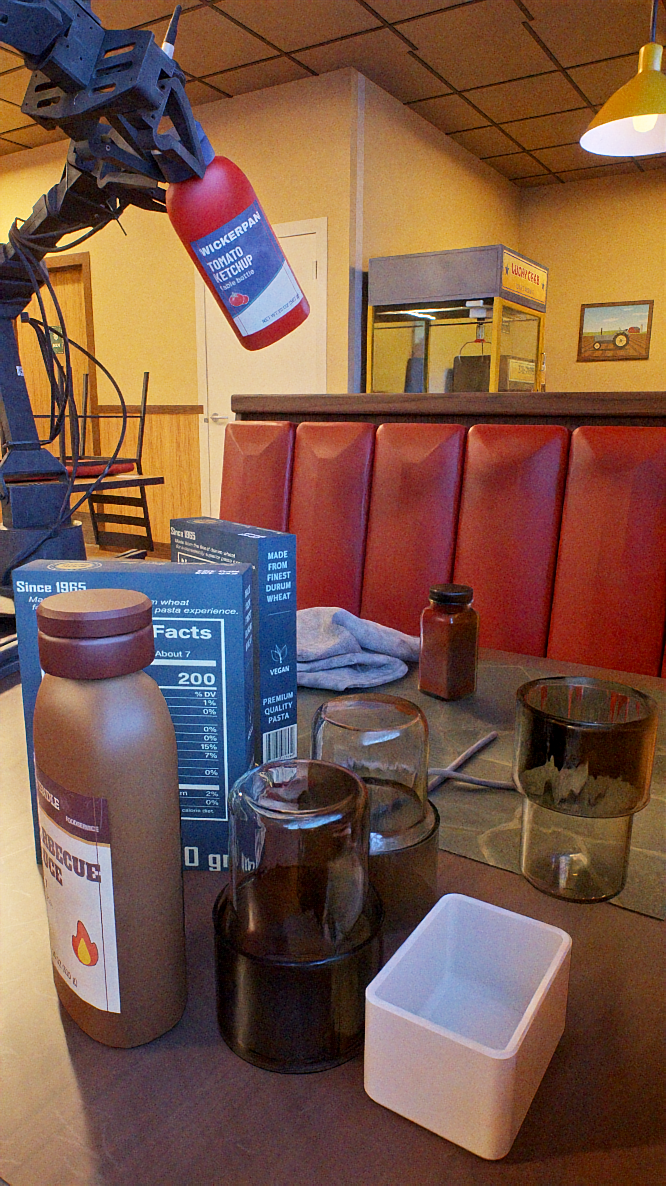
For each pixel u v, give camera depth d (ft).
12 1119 1.046
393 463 4.787
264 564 1.898
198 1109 1.064
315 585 5.119
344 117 14.176
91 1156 0.995
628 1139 1.025
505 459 4.416
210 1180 0.966
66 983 1.199
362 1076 1.119
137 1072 1.123
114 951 1.113
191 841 1.603
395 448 4.777
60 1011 1.236
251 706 1.616
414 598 4.755
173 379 17.442
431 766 2.101
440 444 4.630
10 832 1.759
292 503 5.242
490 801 1.913
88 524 20.297
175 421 17.639
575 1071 1.131
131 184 2.437
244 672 1.518
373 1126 1.041
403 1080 1.033
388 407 4.983
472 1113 0.983
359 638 2.902
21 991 1.277
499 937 1.236
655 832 1.777
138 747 1.065
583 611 4.231
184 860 1.614
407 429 4.769
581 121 16.454
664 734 2.326
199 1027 1.206
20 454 3.678
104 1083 1.104
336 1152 1.004
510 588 4.435
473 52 13.364
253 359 16.214
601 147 7.129
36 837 1.620
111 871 1.083
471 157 18.521
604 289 20.757
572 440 4.268
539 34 12.713
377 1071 1.055
